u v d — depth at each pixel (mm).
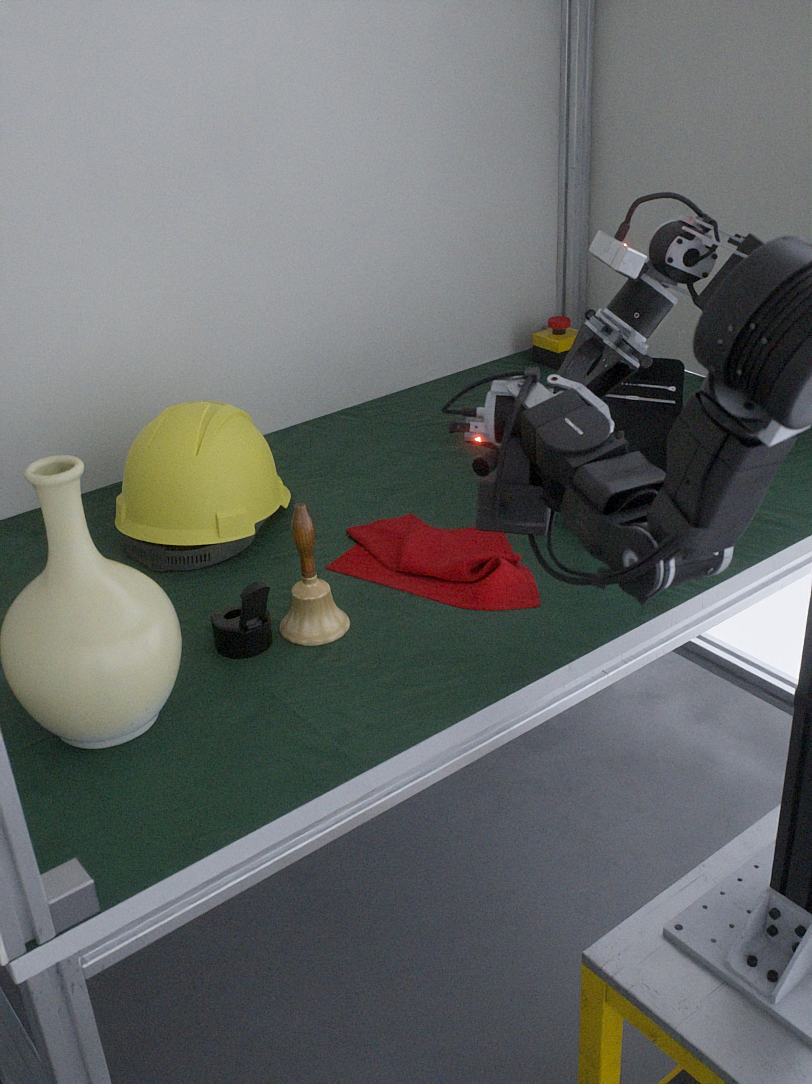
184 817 1057
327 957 1807
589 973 1202
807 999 1124
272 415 1841
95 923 959
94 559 1098
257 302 1749
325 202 1760
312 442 1808
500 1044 1654
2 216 1473
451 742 1165
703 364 797
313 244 1773
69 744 1158
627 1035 1657
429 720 1165
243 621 1257
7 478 1603
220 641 1279
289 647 1296
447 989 1742
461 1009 1709
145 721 1146
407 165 1829
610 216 2022
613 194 2000
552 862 1963
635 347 1176
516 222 2014
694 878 1283
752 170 1763
